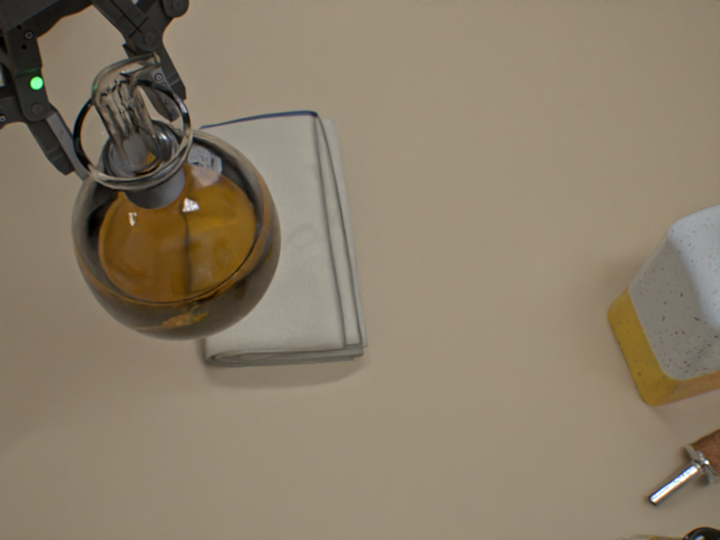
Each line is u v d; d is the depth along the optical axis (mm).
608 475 1000
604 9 1160
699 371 970
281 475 981
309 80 1110
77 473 970
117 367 1003
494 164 1093
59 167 634
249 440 989
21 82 602
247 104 1097
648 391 1009
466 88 1119
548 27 1148
